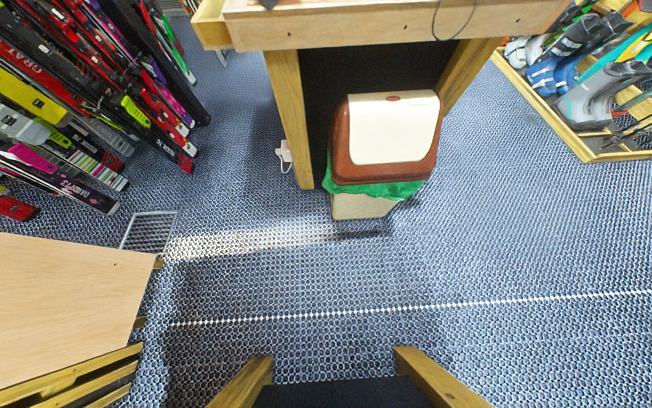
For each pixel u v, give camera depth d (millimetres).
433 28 365
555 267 894
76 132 980
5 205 974
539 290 849
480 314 809
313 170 988
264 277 905
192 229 1028
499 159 1193
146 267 808
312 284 878
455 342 770
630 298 822
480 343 762
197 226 1032
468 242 951
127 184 1151
